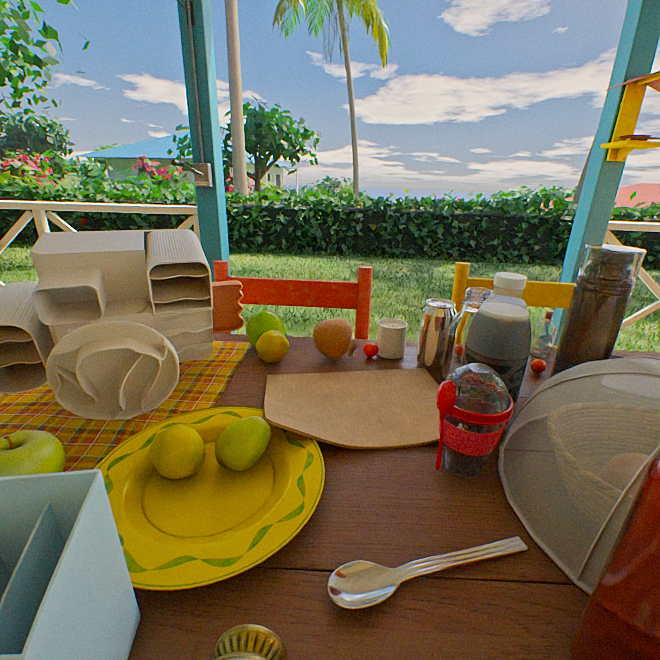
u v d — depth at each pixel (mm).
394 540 361
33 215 2013
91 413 506
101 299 482
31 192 6127
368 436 502
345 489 421
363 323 867
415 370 687
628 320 2110
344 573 322
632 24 1604
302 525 350
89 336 458
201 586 314
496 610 303
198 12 1619
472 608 304
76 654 197
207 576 301
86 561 213
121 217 6039
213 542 333
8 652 190
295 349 770
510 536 369
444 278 4645
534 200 5880
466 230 5916
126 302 544
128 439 454
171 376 535
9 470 357
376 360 731
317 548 351
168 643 274
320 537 362
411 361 731
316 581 321
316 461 433
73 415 531
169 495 395
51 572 234
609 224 1907
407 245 6039
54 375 463
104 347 450
